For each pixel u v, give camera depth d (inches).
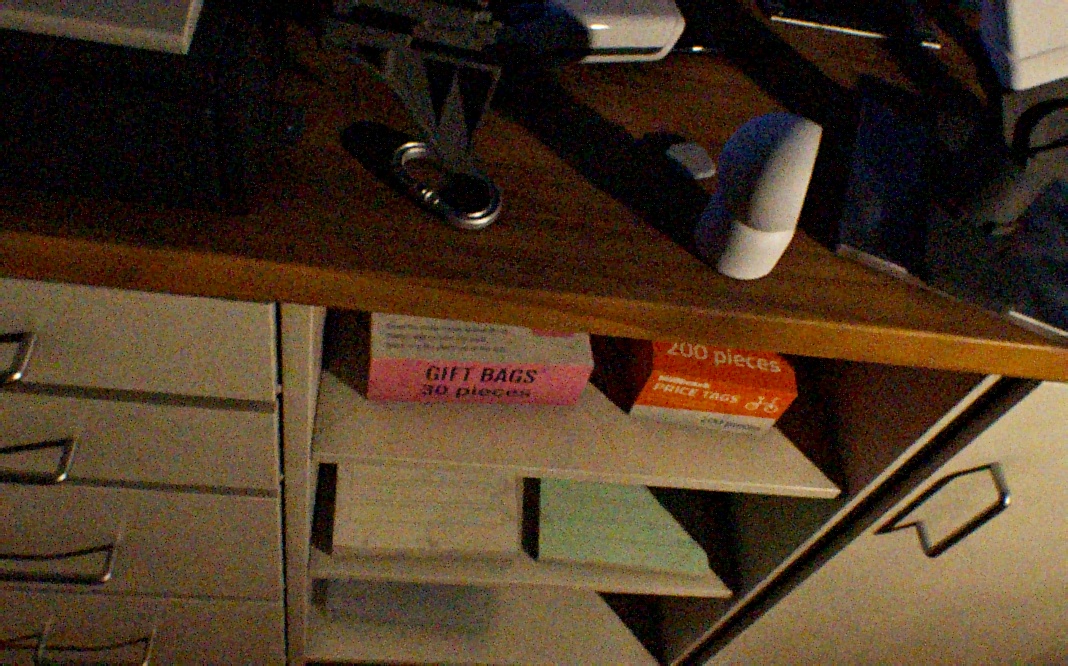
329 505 42.22
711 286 24.13
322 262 21.95
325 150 24.15
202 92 19.18
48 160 20.12
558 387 33.66
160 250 21.23
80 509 32.10
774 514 40.93
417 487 42.15
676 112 28.16
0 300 22.55
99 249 21.03
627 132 27.12
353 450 31.88
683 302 23.59
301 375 26.88
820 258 25.62
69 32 18.59
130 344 24.20
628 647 53.01
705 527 45.59
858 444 34.71
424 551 40.84
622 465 33.76
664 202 25.66
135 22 18.69
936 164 27.95
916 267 25.59
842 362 36.45
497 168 25.08
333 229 22.62
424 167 24.53
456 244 23.16
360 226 22.86
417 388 32.79
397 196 23.71
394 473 42.32
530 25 25.48
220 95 19.25
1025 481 32.34
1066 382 27.22
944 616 44.09
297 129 24.22
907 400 31.91
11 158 20.04
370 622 50.83
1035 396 27.63
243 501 31.94
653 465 34.03
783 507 40.16
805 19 32.54
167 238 21.43
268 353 24.70
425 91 20.77
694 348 33.63
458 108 21.14
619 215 24.98
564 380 33.30
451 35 22.25
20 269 21.51
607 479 33.74
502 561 42.35
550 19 25.73
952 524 35.22
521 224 24.03
